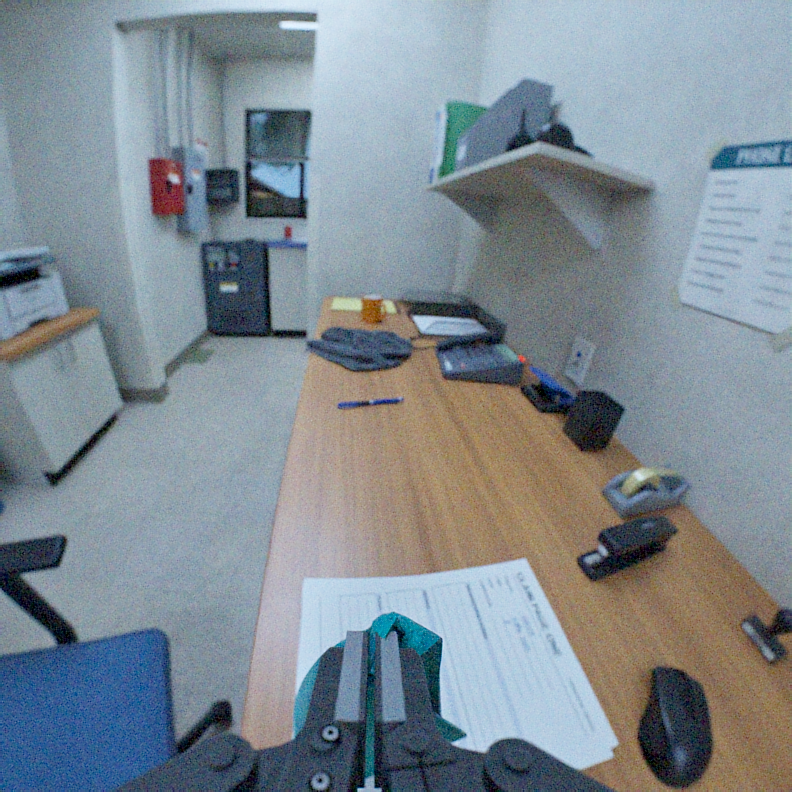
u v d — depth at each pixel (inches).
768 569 11.79
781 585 10.91
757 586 11.89
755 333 13.73
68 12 32.71
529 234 38.63
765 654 8.67
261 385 86.63
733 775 5.50
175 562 39.20
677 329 19.23
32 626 26.37
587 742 7.47
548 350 35.59
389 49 45.14
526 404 29.15
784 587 10.74
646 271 21.67
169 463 56.37
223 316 112.22
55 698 12.06
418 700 2.44
